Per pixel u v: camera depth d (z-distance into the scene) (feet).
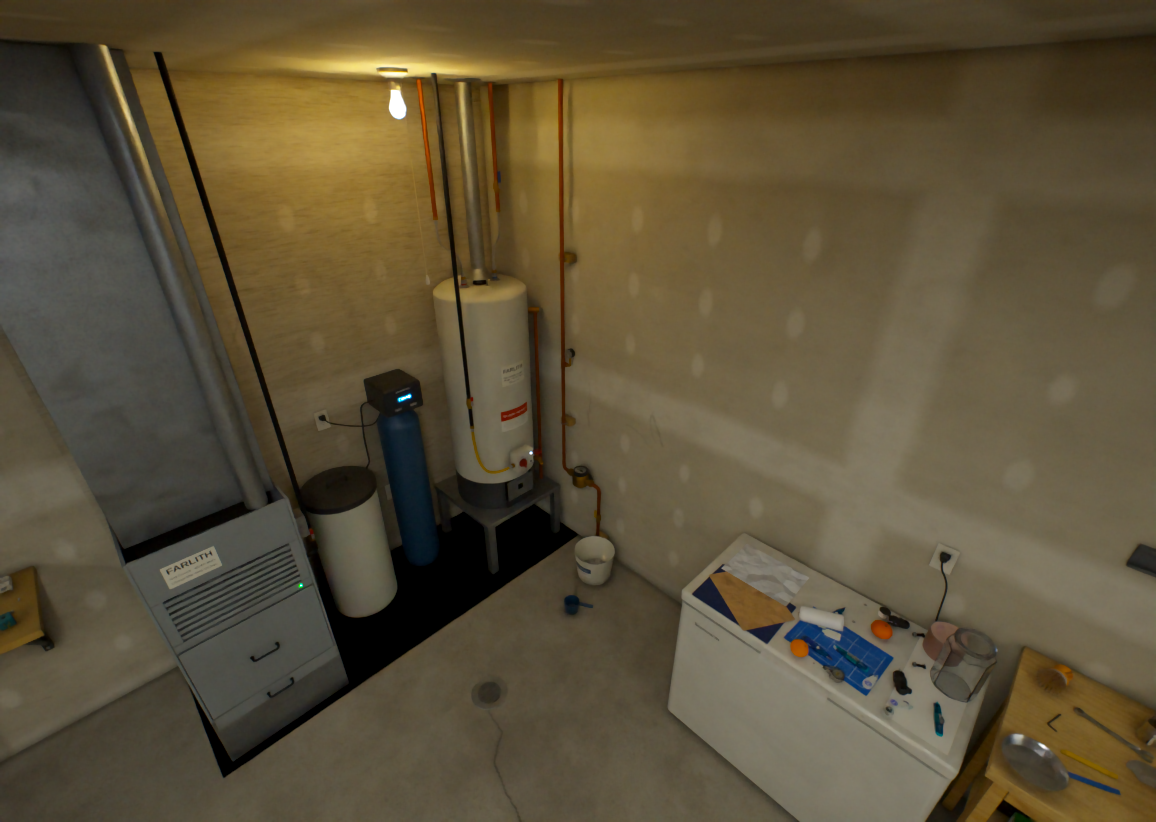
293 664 7.892
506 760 7.770
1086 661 5.715
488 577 10.905
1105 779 4.849
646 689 8.745
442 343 9.394
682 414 8.602
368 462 9.753
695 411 8.387
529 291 10.315
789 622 6.574
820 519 7.448
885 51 4.861
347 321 9.126
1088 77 4.286
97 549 7.684
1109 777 4.864
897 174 5.424
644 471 9.730
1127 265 4.490
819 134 5.805
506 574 10.977
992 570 6.074
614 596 10.465
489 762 7.746
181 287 5.378
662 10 3.098
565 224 9.008
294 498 9.568
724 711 7.295
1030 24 3.540
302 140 7.720
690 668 7.510
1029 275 4.962
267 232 7.812
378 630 9.765
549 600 10.378
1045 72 4.445
